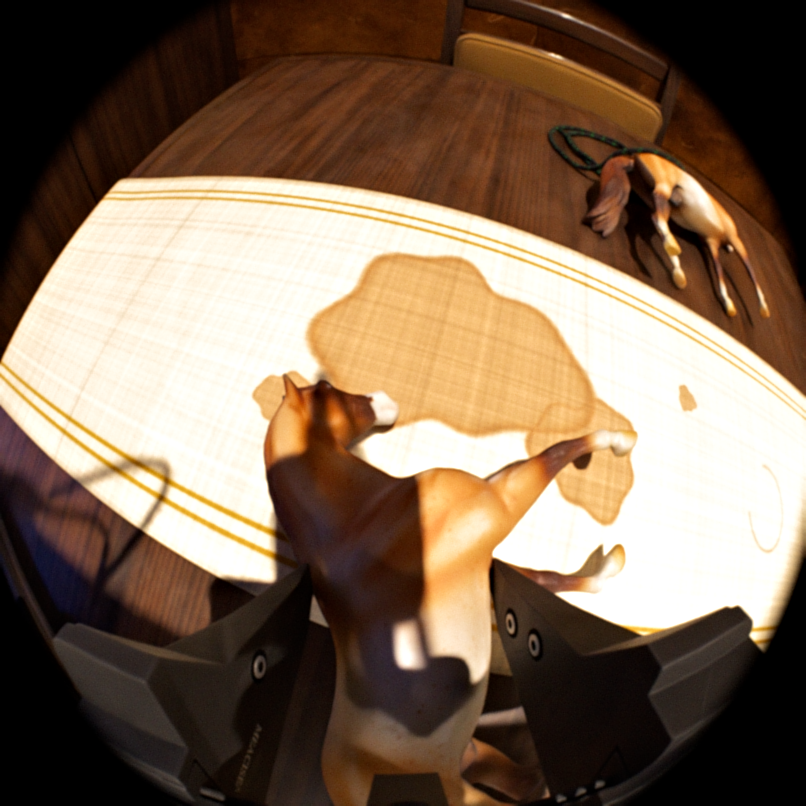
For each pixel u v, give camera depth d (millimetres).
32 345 197
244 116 319
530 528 168
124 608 141
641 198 254
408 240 233
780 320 254
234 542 159
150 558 153
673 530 167
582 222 258
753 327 239
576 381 200
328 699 136
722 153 580
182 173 275
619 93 386
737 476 180
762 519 168
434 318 210
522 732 130
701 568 158
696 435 190
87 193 549
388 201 249
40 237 457
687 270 253
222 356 197
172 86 631
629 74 566
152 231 240
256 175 266
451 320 210
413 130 299
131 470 168
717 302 243
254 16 656
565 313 218
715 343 221
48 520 151
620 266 242
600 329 215
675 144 661
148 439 175
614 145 330
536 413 191
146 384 188
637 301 228
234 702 61
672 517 170
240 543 159
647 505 173
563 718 63
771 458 186
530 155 294
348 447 180
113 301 213
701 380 207
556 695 68
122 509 159
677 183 226
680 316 227
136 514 159
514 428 187
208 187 259
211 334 202
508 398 193
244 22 673
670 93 359
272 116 314
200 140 301
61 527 151
